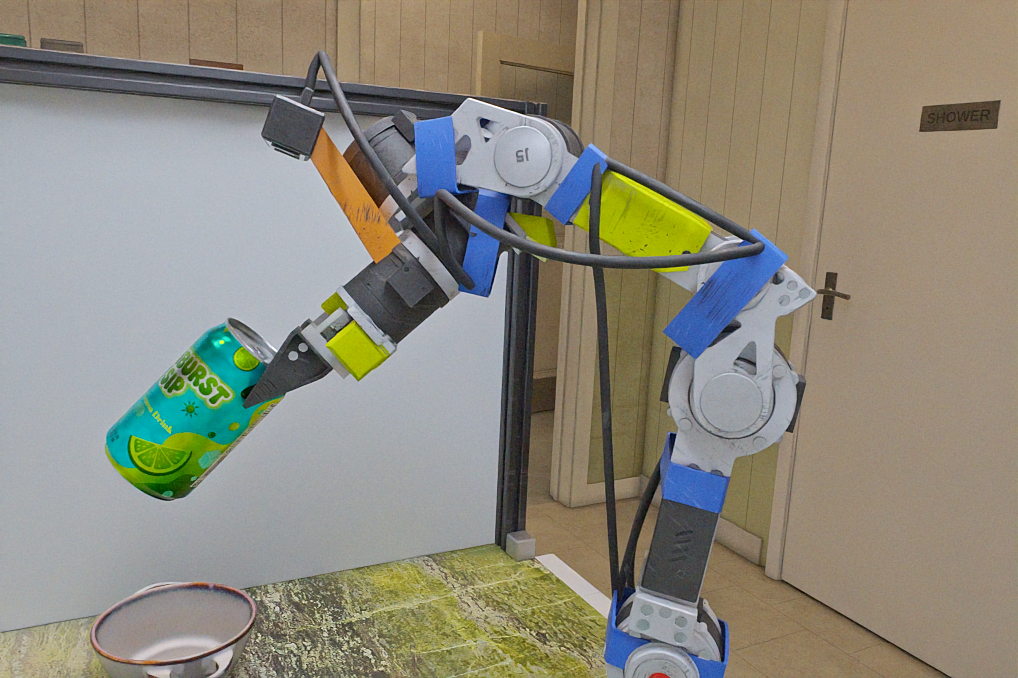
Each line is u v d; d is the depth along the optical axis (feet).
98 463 2.672
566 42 14.942
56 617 2.701
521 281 3.182
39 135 2.424
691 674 1.728
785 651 7.708
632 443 11.320
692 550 1.707
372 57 13.316
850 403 8.194
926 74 7.297
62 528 2.658
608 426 1.806
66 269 2.524
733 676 7.262
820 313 8.474
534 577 3.182
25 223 2.450
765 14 9.052
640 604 1.738
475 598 2.997
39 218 2.464
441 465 3.280
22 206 2.438
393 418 3.142
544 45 14.184
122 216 2.569
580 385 10.665
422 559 3.290
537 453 13.201
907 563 7.704
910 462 7.625
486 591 3.053
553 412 15.714
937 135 7.231
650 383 11.220
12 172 2.410
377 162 1.578
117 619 2.446
